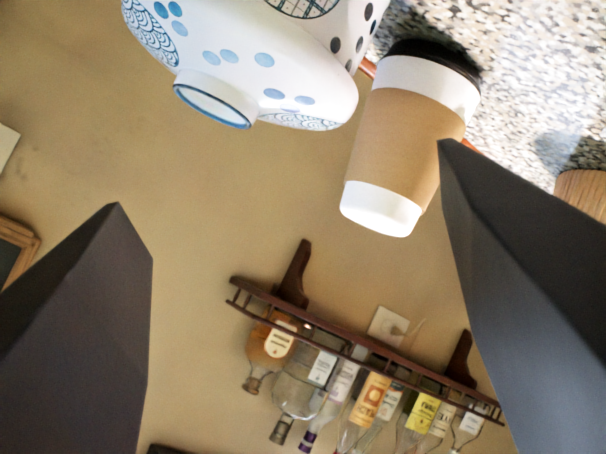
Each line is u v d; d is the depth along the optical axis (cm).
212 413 145.2
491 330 5.2
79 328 5.3
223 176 138.1
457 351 182.4
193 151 133.6
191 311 138.8
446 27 32.4
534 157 43.4
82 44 118.5
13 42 111.8
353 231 158.3
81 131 121.0
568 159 40.9
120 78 123.3
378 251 163.3
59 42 116.2
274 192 145.1
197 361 141.3
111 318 5.9
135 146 127.1
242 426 149.9
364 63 41.1
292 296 143.2
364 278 162.2
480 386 192.4
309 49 23.6
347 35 25.8
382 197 33.8
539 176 46.4
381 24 35.5
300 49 23.4
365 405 152.9
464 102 34.6
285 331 134.6
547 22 27.5
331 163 152.0
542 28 28.2
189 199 134.8
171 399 139.3
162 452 135.3
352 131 153.7
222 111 30.0
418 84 33.9
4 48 111.1
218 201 138.3
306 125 29.5
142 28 26.5
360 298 162.5
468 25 31.2
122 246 6.5
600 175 39.6
